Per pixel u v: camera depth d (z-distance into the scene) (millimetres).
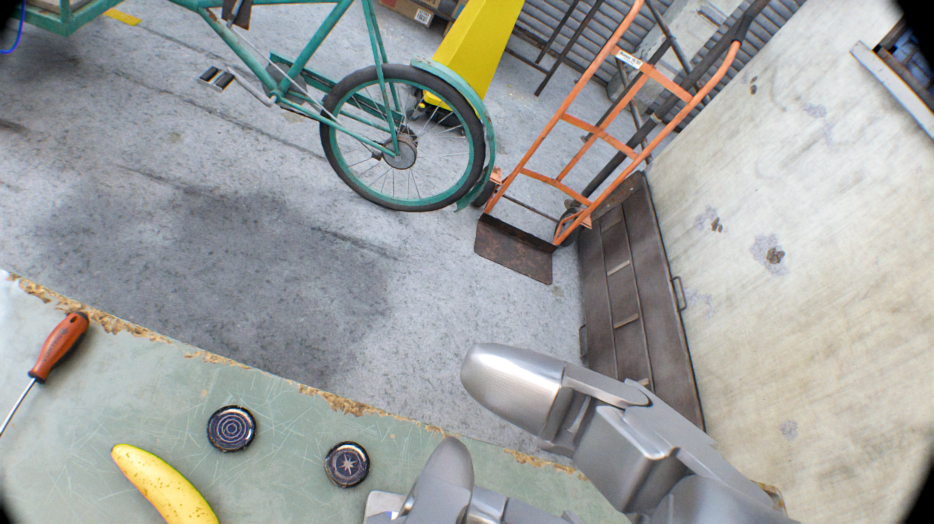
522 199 2253
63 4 821
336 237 1599
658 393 1406
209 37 1916
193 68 1761
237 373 454
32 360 367
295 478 422
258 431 431
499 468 523
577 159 1762
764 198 1368
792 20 1483
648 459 111
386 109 1409
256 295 1340
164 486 342
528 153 1714
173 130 1542
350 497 434
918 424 743
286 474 421
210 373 441
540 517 154
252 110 1774
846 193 1097
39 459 329
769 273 1254
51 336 368
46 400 357
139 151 1429
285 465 425
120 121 1459
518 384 138
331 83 1475
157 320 1166
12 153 1204
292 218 1561
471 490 122
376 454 471
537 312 1836
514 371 139
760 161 1435
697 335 1429
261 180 1595
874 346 901
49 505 314
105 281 1154
